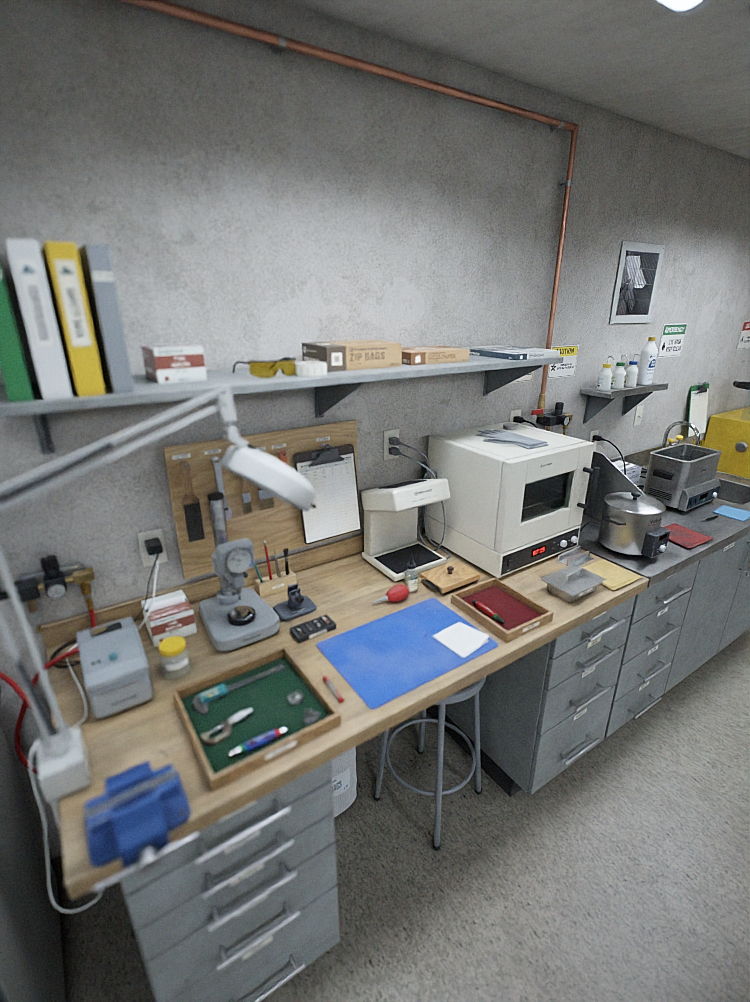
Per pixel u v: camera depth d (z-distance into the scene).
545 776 1.890
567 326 2.270
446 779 2.050
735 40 1.458
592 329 2.377
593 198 2.113
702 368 3.092
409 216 1.660
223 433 1.079
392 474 1.961
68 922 1.573
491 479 1.687
